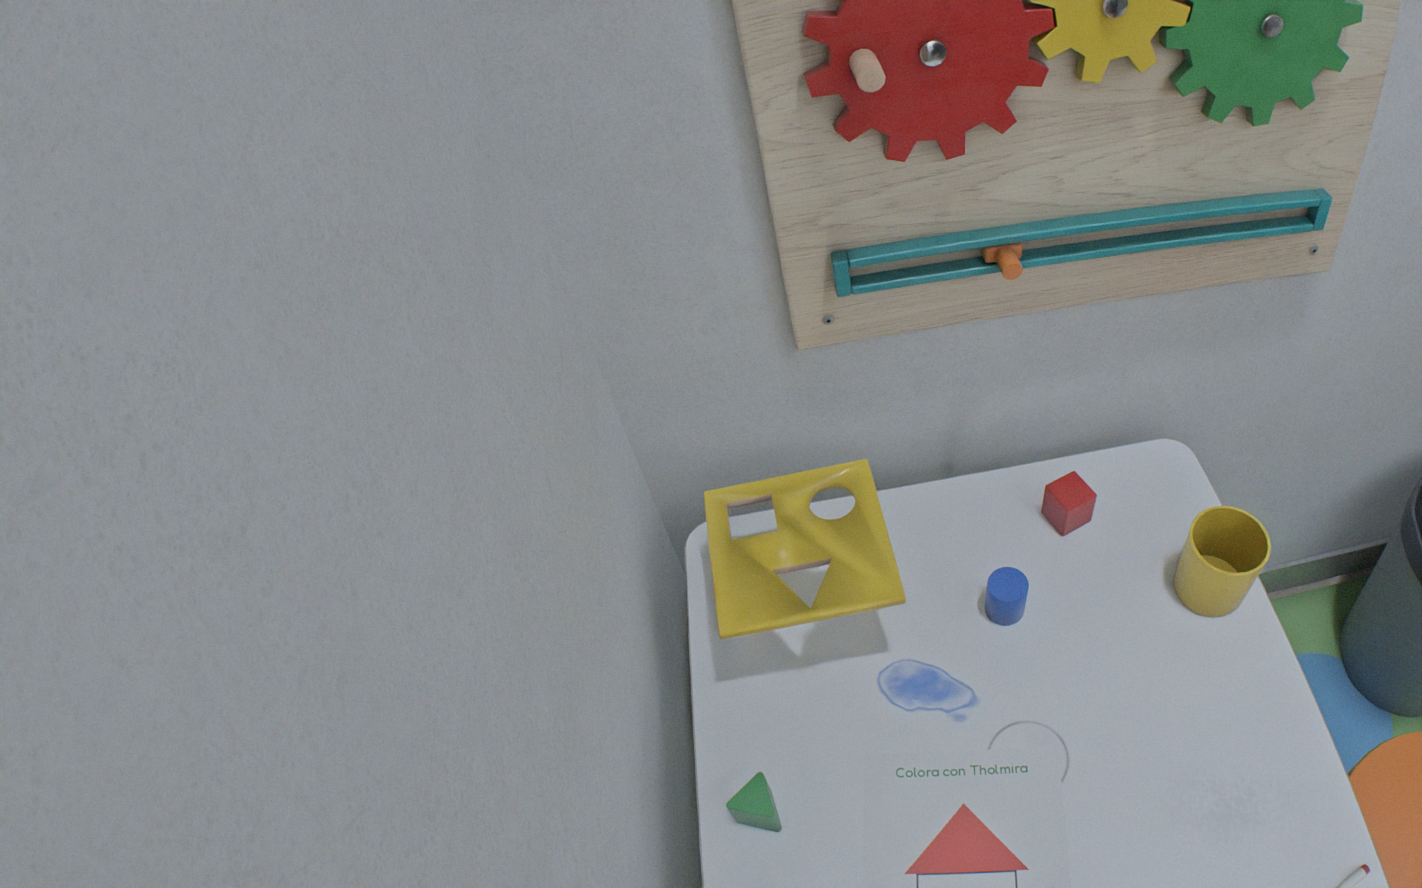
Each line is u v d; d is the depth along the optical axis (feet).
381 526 1.046
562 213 1.990
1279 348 2.479
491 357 1.544
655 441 2.613
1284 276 2.179
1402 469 3.049
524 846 1.280
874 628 2.279
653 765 2.198
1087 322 2.359
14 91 0.488
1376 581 3.016
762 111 1.767
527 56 1.685
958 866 1.809
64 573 0.521
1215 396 2.631
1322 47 1.602
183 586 0.659
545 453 1.778
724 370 2.414
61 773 0.473
